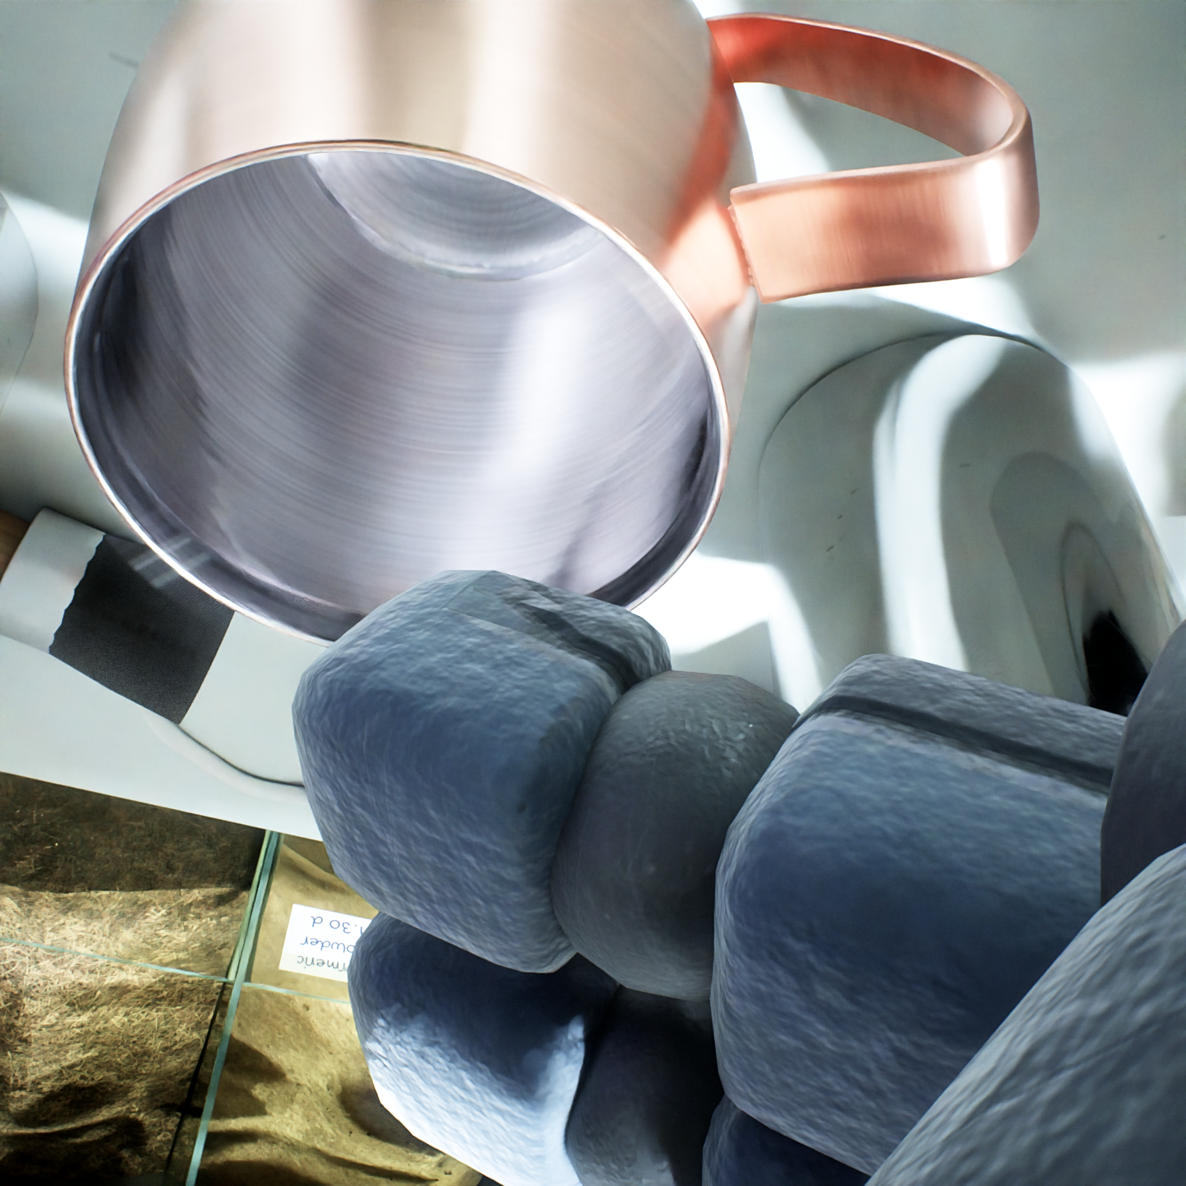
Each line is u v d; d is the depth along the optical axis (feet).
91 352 0.459
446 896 0.177
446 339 0.747
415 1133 0.225
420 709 0.168
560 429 0.692
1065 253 0.784
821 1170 0.171
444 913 0.180
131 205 0.407
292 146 0.382
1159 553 0.727
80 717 1.199
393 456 0.683
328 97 0.393
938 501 0.716
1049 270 0.794
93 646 0.932
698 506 0.502
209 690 1.159
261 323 0.672
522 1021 0.198
